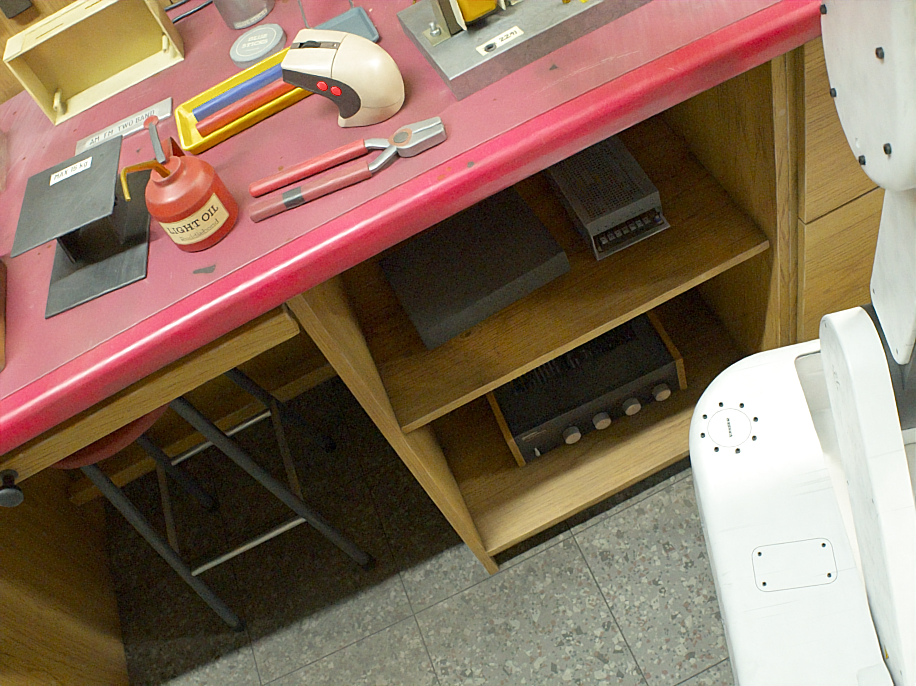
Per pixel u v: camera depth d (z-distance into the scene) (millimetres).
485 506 1448
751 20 775
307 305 877
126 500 1240
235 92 921
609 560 1417
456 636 1418
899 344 757
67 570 1524
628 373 1397
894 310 750
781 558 963
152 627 1590
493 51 808
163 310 782
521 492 1443
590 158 1212
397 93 826
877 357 807
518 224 1195
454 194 775
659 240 1160
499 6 837
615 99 767
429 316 1148
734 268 1302
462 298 1149
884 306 780
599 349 1438
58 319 823
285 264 769
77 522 1645
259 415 1534
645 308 1117
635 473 1403
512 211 1212
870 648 877
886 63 470
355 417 1729
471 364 1136
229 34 1034
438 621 1442
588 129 776
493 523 1426
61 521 1588
